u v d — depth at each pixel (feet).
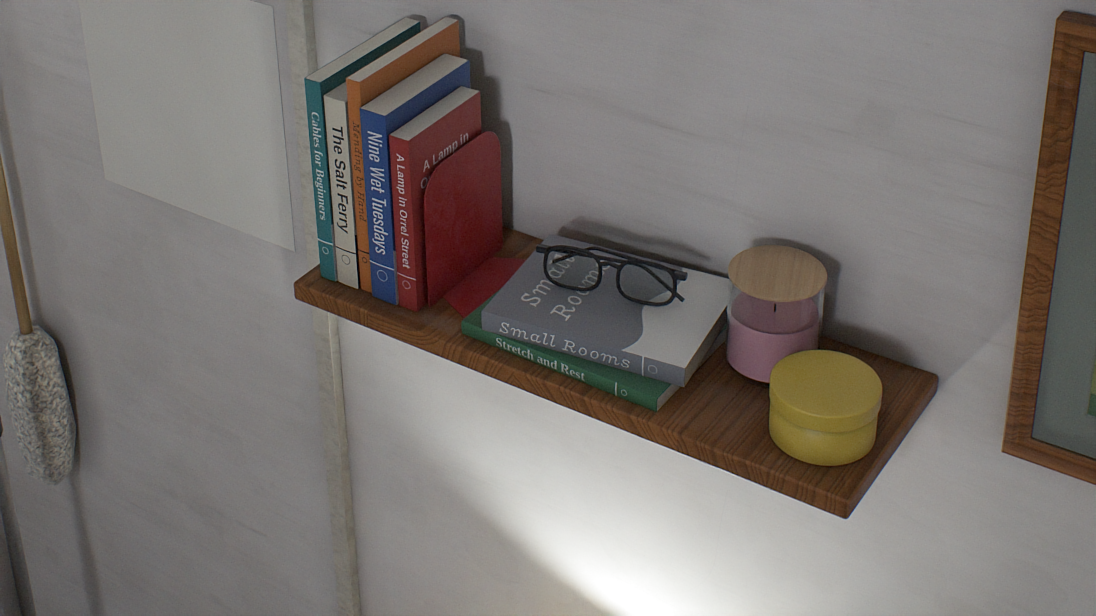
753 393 4.585
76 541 7.892
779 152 4.659
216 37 5.852
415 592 6.482
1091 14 3.976
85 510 7.725
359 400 6.206
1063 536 4.619
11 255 6.916
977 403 4.609
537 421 5.683
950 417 4.681
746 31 4.563
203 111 6.057
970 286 4.472
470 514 6.094
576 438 5.604
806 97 4.535
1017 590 4.786
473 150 4.978
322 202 5.007
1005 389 4.538
